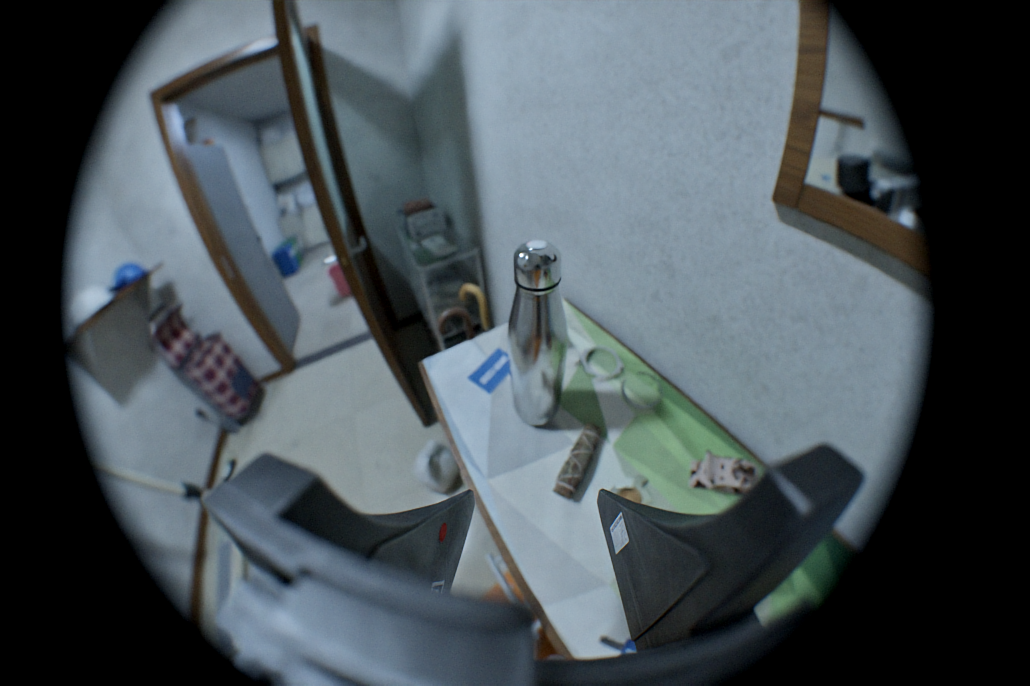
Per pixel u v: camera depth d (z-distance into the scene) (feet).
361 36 3.024
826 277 0.427
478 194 2.779
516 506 0.804
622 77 0.850
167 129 1.828
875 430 0.261
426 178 4.878
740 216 0.666
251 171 8.641
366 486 3.245
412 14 2.549
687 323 1.028
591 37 0.860
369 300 2.882
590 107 1.082
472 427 1.107
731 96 0.519
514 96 1.563
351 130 3.860
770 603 0.263
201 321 3.540
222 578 1.289
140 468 1.296
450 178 3.484
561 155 1.422
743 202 0.639
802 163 0.385
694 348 1.020
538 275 0.660
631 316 1.369
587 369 1.259
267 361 4.847
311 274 10.314
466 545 2.581
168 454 1.952
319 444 3.805
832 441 0.415
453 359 1.465
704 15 0.436
